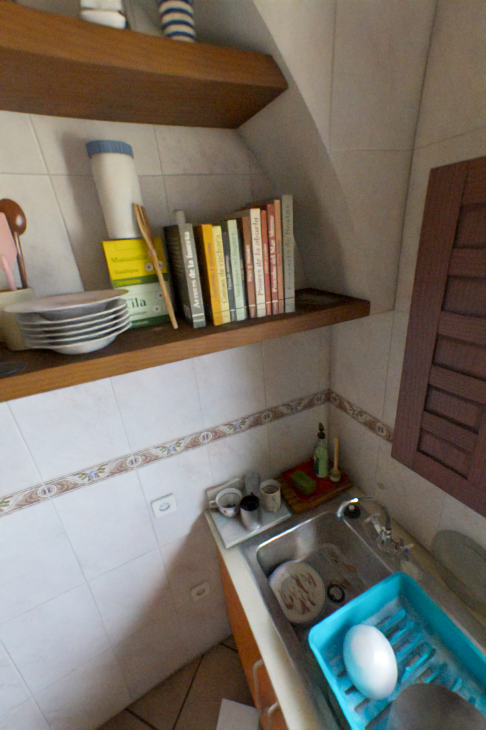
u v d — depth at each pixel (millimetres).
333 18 606
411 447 875
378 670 737
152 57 528
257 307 802
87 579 1136
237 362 1102
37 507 968
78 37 486
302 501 1240
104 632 1254
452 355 710
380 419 1102
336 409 1330
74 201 756
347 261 875
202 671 1524
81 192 756
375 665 740
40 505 970
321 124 659
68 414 914
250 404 1189
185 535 1270
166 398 1031
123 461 1040
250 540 1122
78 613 1169
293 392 1262
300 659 818
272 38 574
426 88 726
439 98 706
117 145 671
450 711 658
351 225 781
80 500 1021
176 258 760
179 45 537
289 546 1171
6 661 1106
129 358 646
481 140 654
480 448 709
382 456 1138
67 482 982
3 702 1157
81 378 620
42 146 703
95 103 640
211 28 641
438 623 830
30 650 1133
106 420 968
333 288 1002
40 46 473
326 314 829
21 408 856
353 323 1110
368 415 1154
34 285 777
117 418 981
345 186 730
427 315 734
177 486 1170
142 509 1137
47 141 704
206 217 896
